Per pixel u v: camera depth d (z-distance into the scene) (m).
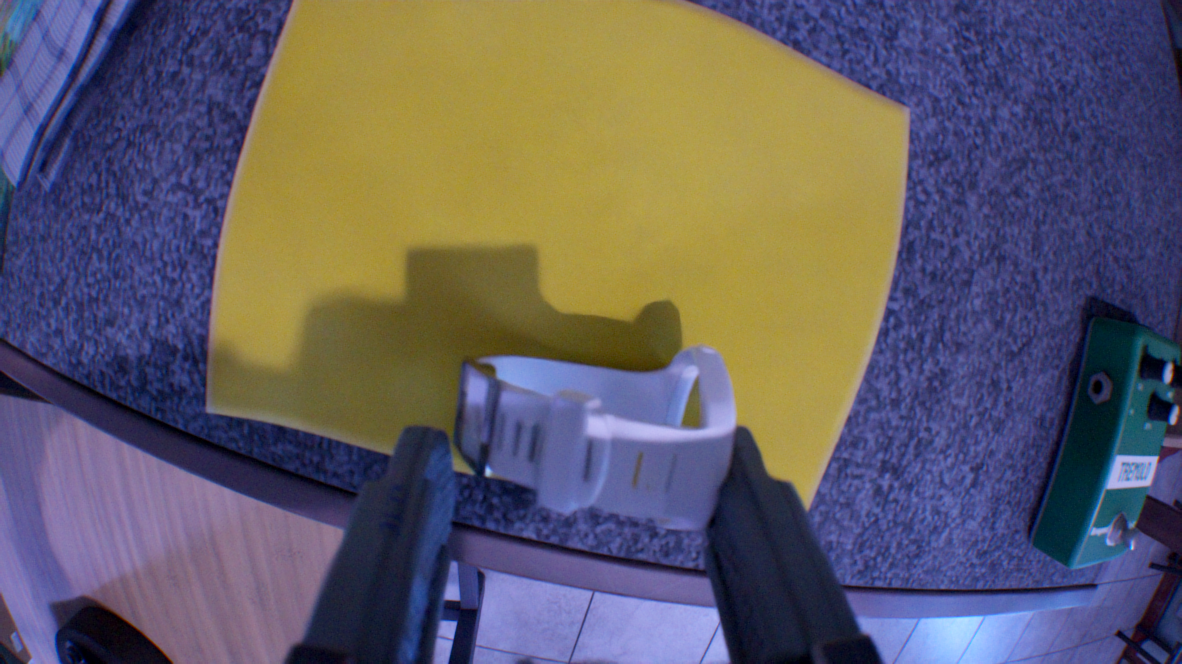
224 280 0.153
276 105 0.146
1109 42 0.164
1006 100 0.164
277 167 0.149
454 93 0.151
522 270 0.161
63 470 0.282
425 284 0.159
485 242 0.159
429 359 0.162
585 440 0.115
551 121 0.155
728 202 0.162
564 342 0.165
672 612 1.079
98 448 0.283
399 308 0.159
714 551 0.126
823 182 0.163
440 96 0.151
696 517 0.119
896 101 0.162
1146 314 0.187
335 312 0.158
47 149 0.129
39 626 0.299
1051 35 0.161
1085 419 0.175
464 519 0.171
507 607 1.047
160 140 0.144
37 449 0.277
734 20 0.152
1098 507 0.158
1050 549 0.178
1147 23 0.163
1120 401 0.155
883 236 0.167
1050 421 0.187
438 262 0.158
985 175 0.168
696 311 0.166
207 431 0.160
